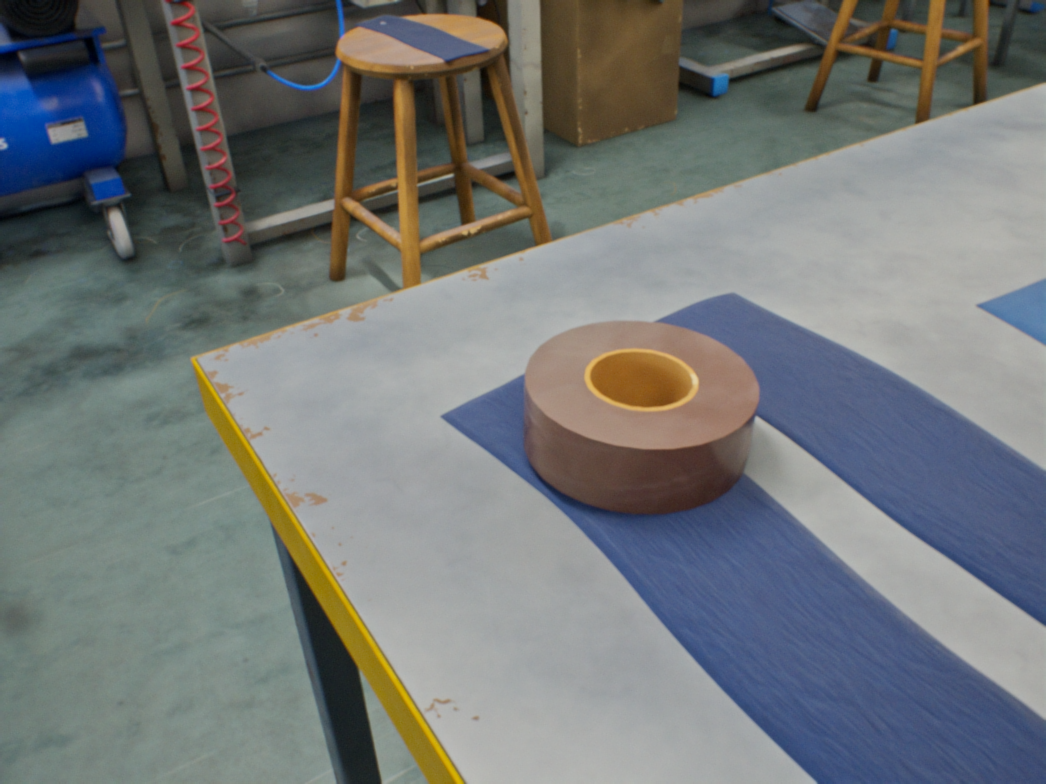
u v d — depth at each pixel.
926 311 0.474
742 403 0.368
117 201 2.097
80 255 2.196
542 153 2.407
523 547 0.355
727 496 0.370
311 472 0.393
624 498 0.357
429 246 1.777
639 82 2.604
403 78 1.635
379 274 2.076
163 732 1.177
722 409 0.364
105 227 2.308
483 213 2.297
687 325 0.469
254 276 2.088
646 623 0.324
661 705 0.298
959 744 0.282
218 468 1.575
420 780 1.113
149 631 1.305
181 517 1.484
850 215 0.560
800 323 0.469
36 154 1.987
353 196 1.954
